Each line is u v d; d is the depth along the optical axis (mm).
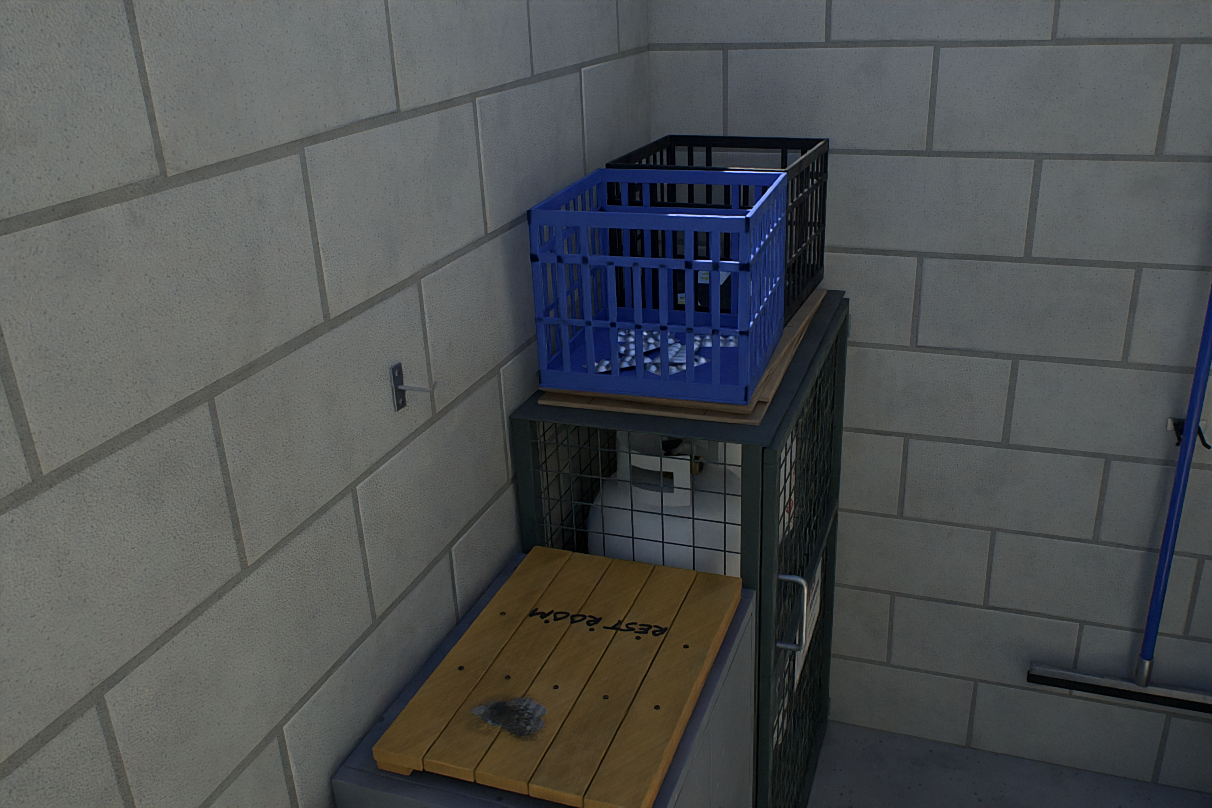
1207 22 1802
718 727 1422
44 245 815
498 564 1683
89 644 897
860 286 2182
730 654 1451
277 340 1098
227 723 1081
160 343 941
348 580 1272
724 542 1603
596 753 1223
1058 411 2145
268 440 1099
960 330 2147
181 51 929
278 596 1142
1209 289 1962
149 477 944
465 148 1445
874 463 2325
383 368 1299
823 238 2074
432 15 1326
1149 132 1896
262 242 1060
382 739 1259
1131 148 1916
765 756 1739
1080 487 2190
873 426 2292
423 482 1423
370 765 1270
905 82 2001
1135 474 2141
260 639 1120
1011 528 2276
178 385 967
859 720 2604
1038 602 2320
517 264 1642
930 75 1982
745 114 2125
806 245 1934
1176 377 2043
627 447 1745
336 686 1268
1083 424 2138
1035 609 2329
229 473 1048
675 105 2166
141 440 931
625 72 2018
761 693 1692
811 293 2027
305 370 1148
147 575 953
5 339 792
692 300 1500
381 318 1283
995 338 2130
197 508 1007
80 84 832
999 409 2185
